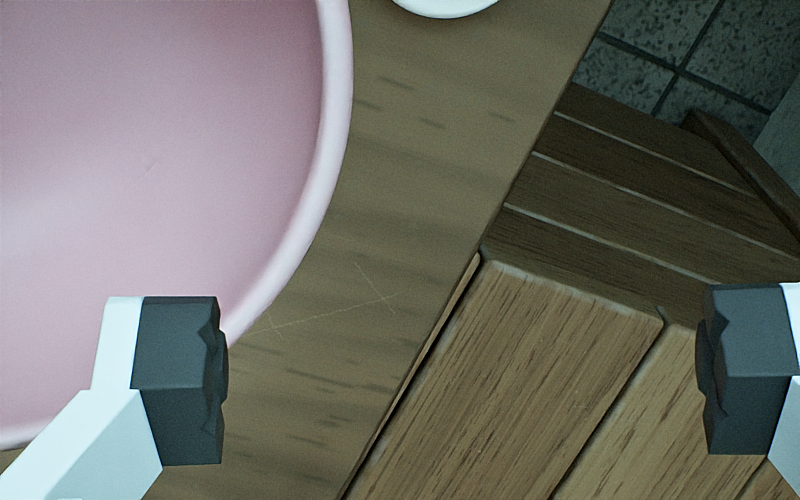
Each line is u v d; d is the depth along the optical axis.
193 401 0.180
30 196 0.254
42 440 0.172
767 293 0.183
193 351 0.181
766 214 0.987
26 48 0.240
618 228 0.795
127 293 0.247
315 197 0.211
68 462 0.169
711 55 1.113
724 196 0.971
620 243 0.774
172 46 0.244
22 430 0.226
